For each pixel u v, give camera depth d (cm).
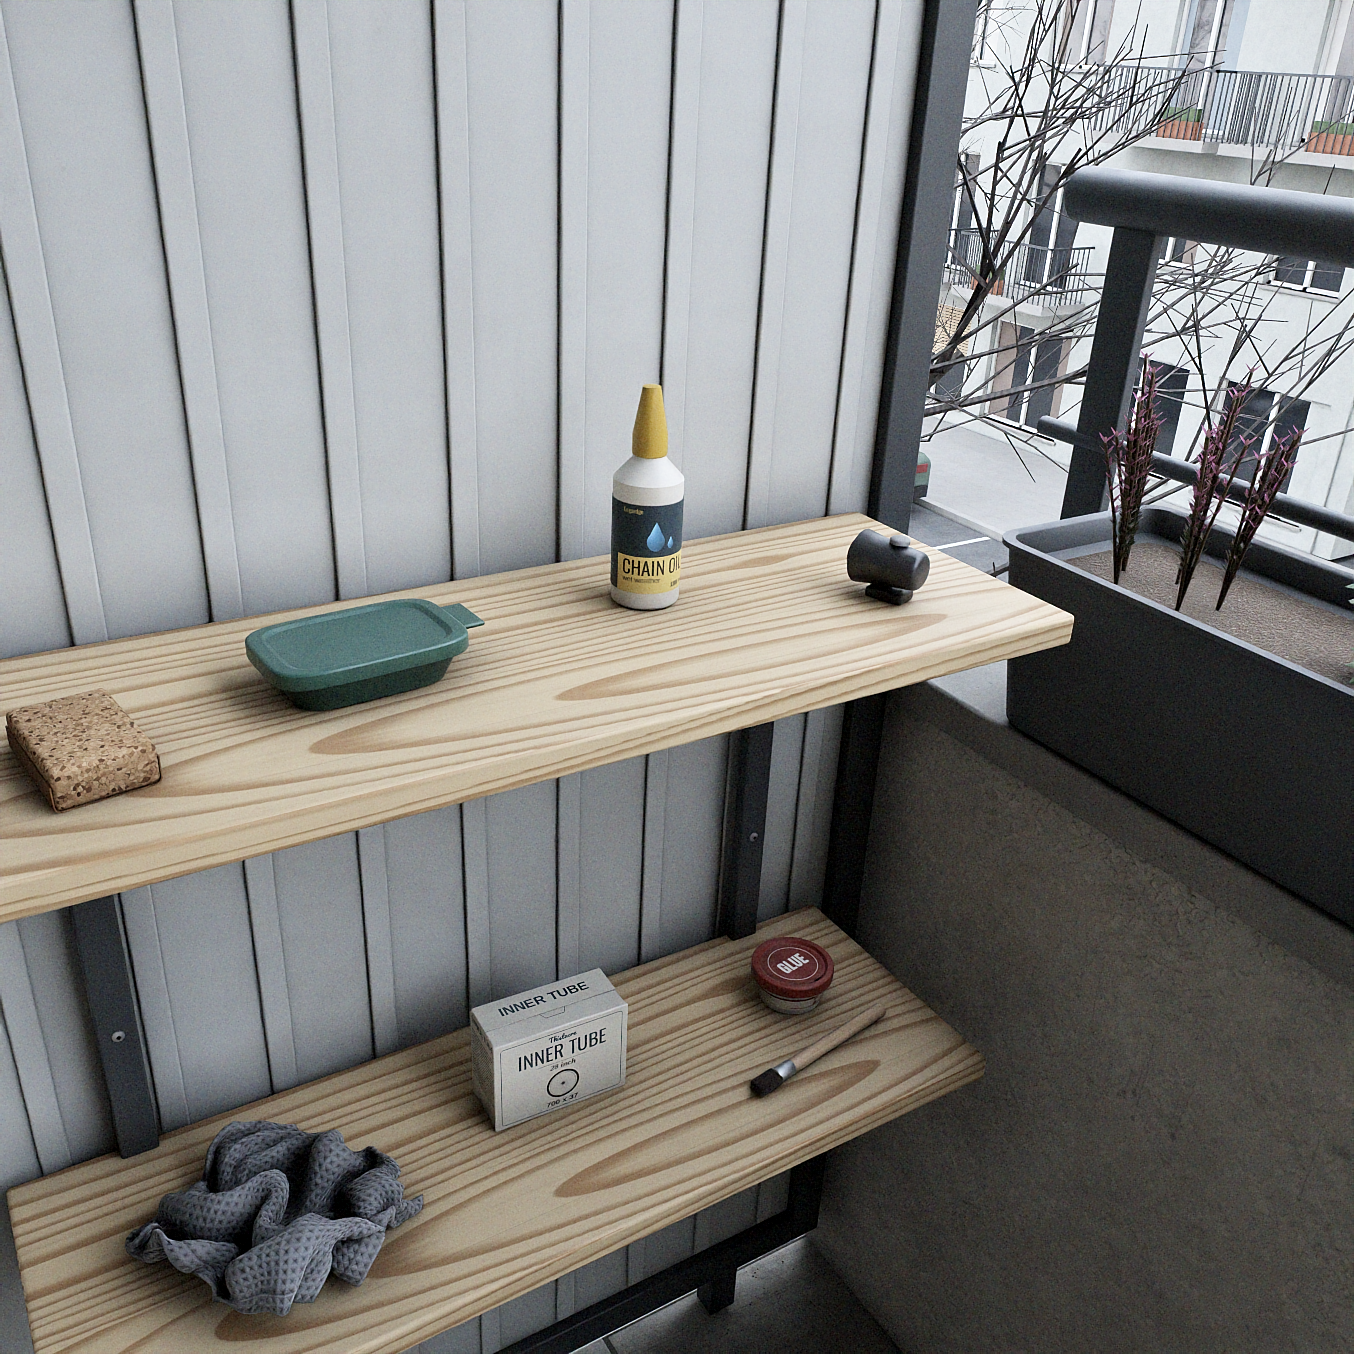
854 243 87.5
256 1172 80.6
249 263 67.9
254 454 72.1
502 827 92.2
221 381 69.5
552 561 85.3
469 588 79.1
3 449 65.3
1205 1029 86.9
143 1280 75.6
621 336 81.2
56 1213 79.5
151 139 62.9
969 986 107.6
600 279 78.9
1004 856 100.6
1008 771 96.2
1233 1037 85.0
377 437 75.5
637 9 73.3
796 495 94.1
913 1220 121.8
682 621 76.0
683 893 104.9
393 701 65.4
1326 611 86.2
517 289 76.3
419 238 72.0
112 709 59.0
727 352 85.9
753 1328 130.5
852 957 105.3
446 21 67.8
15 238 61.5
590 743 63.2
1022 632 77.3
